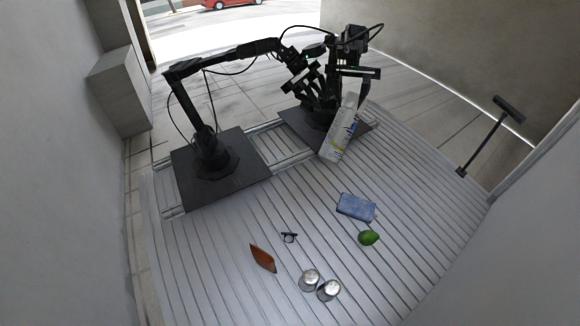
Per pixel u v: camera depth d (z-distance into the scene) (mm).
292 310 562
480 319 235
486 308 246
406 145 1059
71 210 954
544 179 408
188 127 2594
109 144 1857
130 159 2198
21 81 746
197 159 905
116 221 1473
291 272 638
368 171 934
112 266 1139
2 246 452
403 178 903
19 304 424
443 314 354
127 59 1940
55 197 850
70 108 1243
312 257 673
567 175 301
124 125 2180
